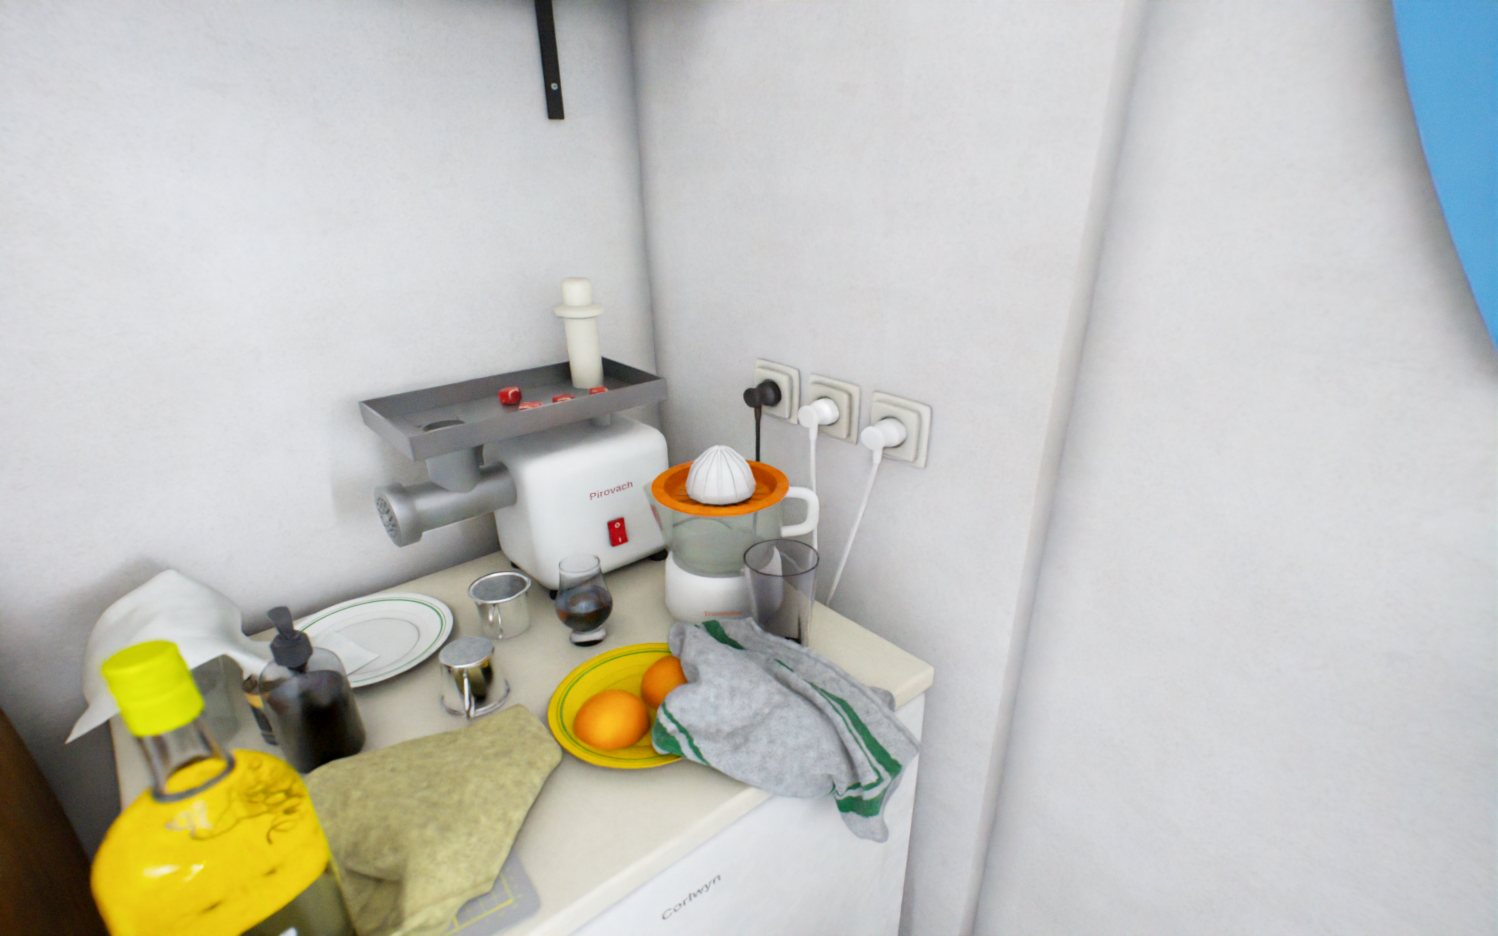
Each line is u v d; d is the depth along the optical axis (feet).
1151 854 2.801
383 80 2.769
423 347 3.184
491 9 2.916
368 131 2.792
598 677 2.743
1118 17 1.916
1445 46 1.624
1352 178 1.794
